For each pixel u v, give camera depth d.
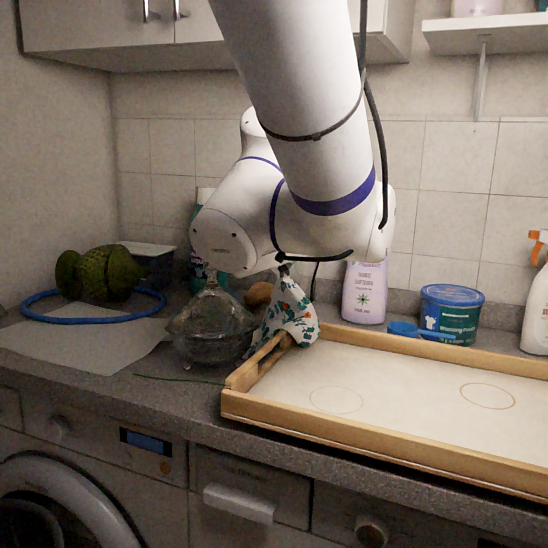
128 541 0.858
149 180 1.369
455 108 1.023
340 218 0.517
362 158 0.463
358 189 0.489
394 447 0.574
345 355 0.856
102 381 0.800
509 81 0.973
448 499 0.567
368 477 0.603
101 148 1.357
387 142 1.088
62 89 1.209
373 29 0.764
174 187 1.341
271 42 0.332
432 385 0.757
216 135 1.253
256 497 0.736
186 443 0.781
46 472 0.889
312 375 0.779
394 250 1.139
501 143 0.999
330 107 0.390
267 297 1.199
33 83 1.131
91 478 0.908
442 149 1.046
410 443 0.564
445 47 0.921
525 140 0.980
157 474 0.817
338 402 0.699
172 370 0.845
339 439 0.601
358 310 1.075
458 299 0.946
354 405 0.692
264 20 0.318
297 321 0.868
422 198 1.087
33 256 1.191
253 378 0.734
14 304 1.158
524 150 0.985
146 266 1.250
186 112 1.279
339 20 0.344
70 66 1.223
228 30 0.340
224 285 1.225
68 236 1.286
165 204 1.366
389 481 0.593
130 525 0.896
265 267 0.859
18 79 1.094
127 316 1.058
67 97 1.227
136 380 0.806
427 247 1.108
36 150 1.161
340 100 0.391
